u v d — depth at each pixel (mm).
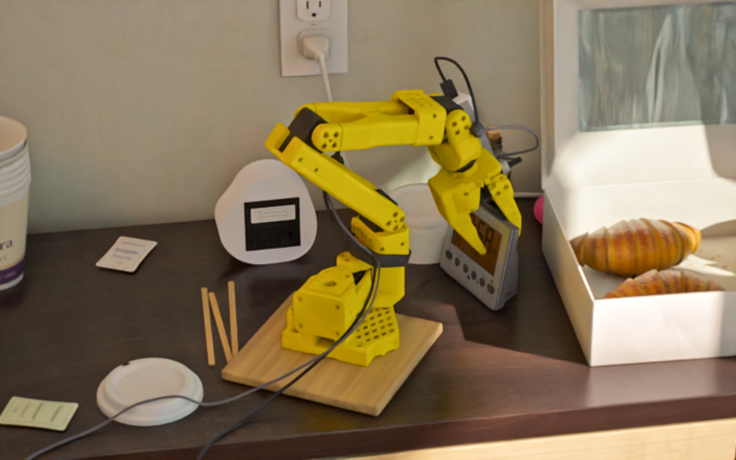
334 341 1821
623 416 1792
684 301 1818
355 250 1833
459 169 1852
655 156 2000
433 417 1769
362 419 1767
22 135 1931
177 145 2081
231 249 1992
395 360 1831
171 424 1762
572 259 1880
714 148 2005
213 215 2127
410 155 2130
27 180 1934
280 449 1750
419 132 1790
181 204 2115
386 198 1831
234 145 2091
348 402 1774
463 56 2084
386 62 2073
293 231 1995
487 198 1875
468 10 2060
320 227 2074
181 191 2107
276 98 2073
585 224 2019
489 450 1788
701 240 2039
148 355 1861
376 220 1803
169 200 2110
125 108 2051
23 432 1752
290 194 1976
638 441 1810
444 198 1855
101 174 2083
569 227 2019
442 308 1931
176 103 2058
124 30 2010
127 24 2007
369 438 1760
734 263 1998
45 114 2040
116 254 2016
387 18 2049
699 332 1836
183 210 2119
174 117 2065
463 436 1775
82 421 1767
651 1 1956
